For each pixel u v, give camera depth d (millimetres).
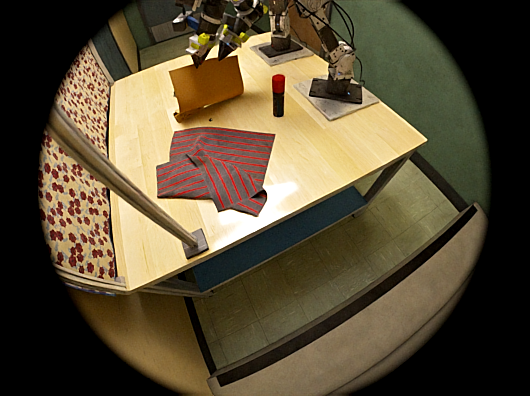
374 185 939
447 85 973
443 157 1190
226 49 624
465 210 1088
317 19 523
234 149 660
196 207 555
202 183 585
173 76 583
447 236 960
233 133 701
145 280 455
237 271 893
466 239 938
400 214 1230
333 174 589
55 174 379
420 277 871
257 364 737
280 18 841
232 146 668
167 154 667
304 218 1011
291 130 695
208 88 688
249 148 659
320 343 768
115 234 521
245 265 905
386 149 630
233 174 583
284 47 970
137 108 826
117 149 698
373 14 1176
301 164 615
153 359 504
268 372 720
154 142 703
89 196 486
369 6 1165
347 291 1021
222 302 1026
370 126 689
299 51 988
